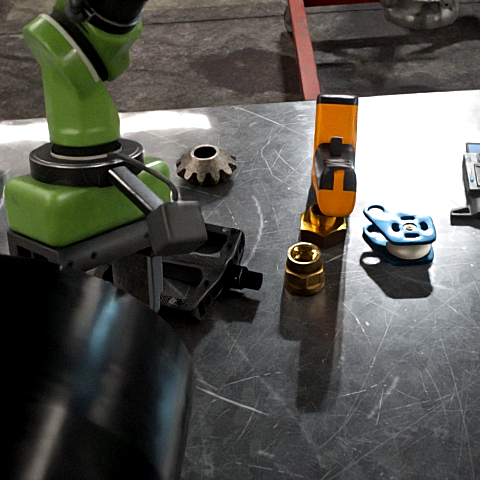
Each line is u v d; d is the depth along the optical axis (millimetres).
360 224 674
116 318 376
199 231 415
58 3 439
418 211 644
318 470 488
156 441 366
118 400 353
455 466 484
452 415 514
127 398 358
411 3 2359
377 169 736
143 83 2724
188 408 414
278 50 2855
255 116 825
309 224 653
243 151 775
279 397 535
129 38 434
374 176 728
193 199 718
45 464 320
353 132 683
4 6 3341
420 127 788
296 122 811
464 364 547
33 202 455
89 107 457
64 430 329
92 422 338
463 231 658
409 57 2748
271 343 574
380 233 657
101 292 379
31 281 368
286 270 606
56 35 435
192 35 3000
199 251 660
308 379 545
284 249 655
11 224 479
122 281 549
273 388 541
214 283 596
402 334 572
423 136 775
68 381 342
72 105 455
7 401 325
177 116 836
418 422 512
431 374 542
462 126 785
